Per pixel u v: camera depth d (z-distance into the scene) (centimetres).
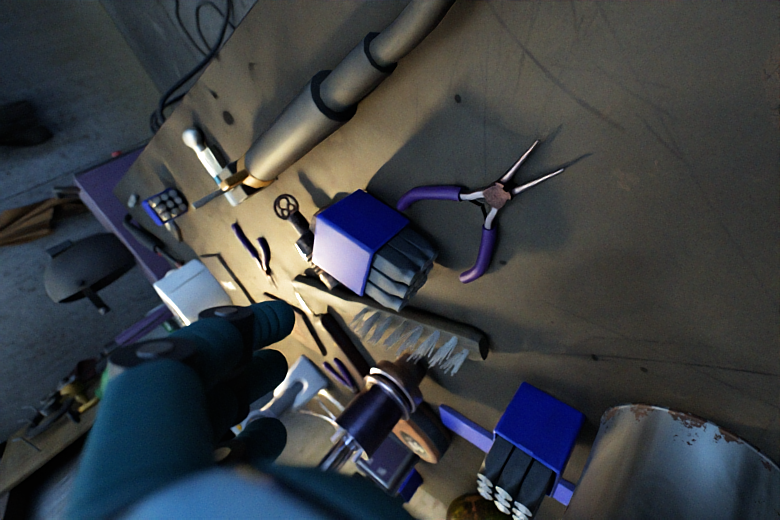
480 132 19.7
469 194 21.7
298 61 25.8
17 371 228.9
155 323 223.6
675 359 19.9
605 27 13.7
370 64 18.4
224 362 7.4
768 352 16.6
